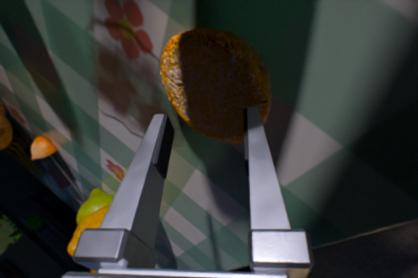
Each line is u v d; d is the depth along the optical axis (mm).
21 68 333
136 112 240
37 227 1752
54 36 239
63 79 284
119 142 305
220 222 287
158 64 184
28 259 1978
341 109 129
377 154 133
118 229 95
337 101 128
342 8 103
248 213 241
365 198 155
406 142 121
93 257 90
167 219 380
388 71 108
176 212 342
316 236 205
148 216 115
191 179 262
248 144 116
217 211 274
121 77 218
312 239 210
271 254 80
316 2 107
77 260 91
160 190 130
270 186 100
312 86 130
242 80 134
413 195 136
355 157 141
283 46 126
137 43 182
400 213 147
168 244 461
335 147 144
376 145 130
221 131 167
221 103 152
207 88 151
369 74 112
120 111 256
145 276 75
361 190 153
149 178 118
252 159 110
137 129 261
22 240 2027
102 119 292
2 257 1937
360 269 1439
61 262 2053
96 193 443
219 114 159
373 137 129
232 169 212
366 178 146
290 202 197
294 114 146
